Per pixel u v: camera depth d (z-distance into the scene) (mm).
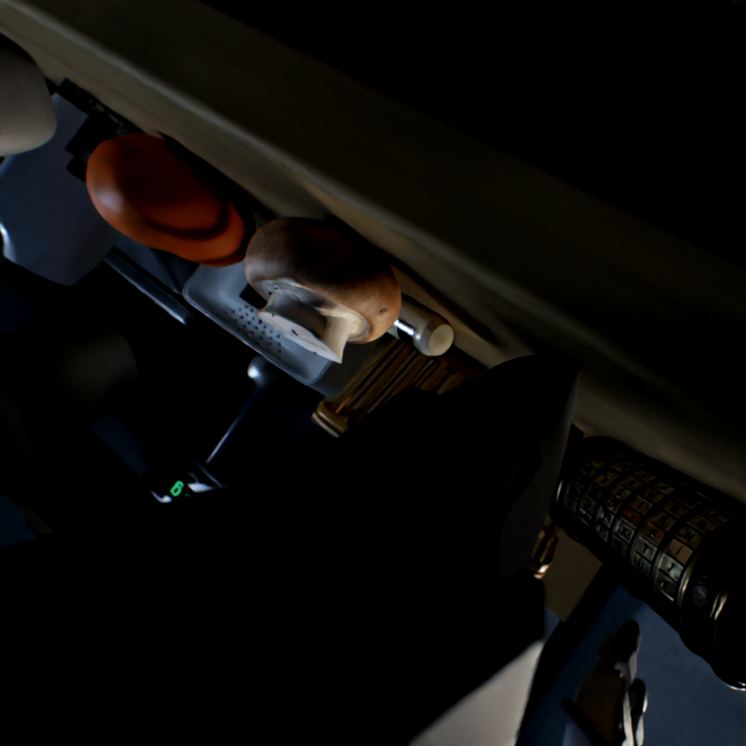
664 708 695
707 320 90
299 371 349
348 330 155
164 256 353
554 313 96
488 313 127
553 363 62
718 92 566
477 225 103
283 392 915
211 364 959
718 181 131
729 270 91
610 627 729
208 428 933
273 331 355
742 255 126
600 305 94
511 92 149
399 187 108
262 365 523
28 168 255
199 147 182
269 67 123
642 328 92
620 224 97
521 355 158
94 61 151
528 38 604
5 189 254
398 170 109
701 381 88
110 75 157
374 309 148
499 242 101
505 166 104
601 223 97
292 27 172
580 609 700
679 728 687
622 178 136
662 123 137
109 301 1041
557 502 204
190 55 129
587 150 140
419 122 111
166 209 208
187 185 210
